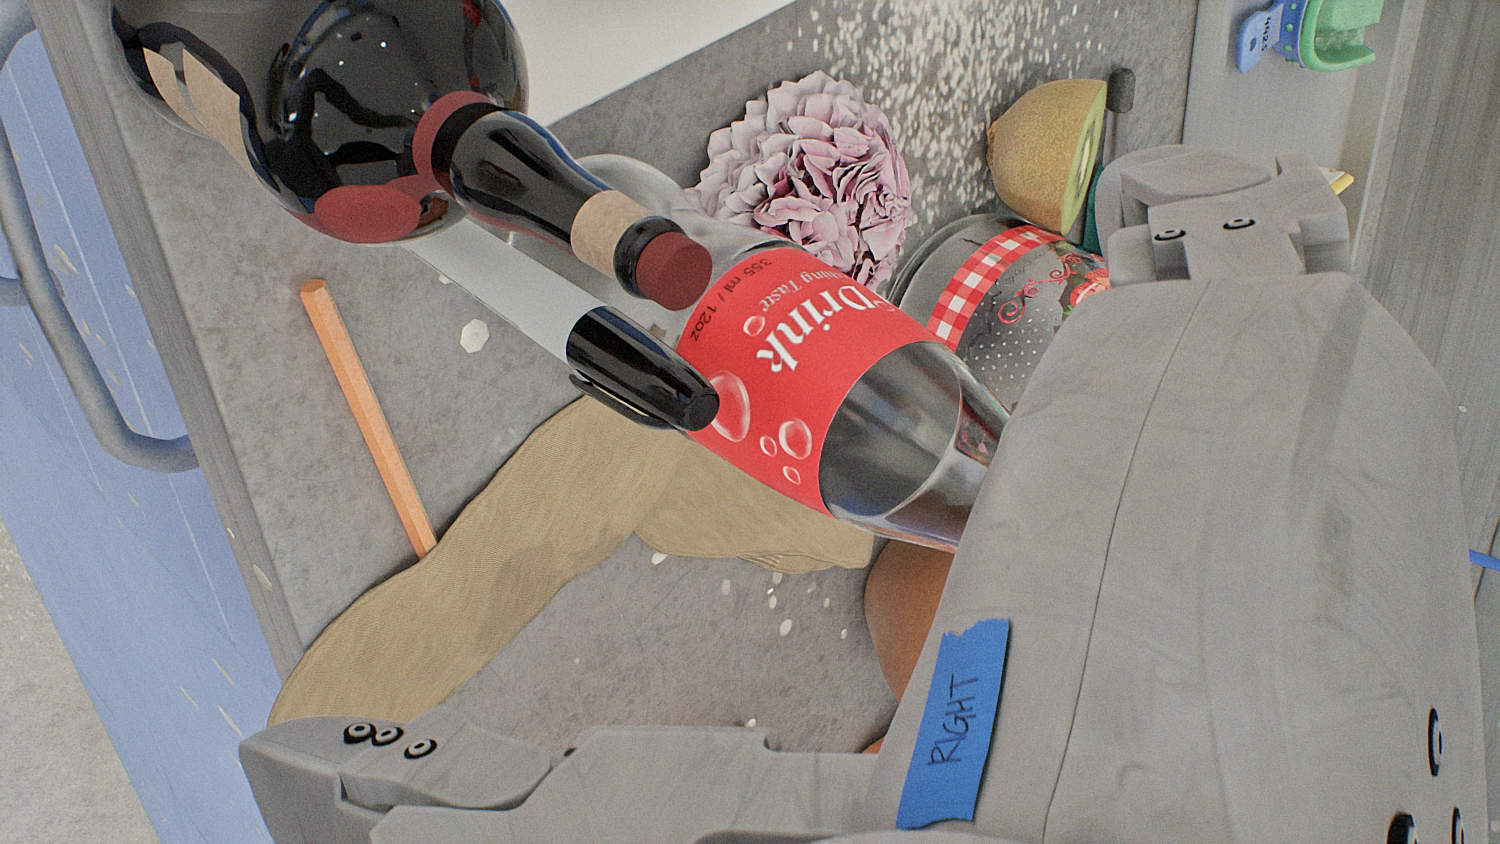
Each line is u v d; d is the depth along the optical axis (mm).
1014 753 111
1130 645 114
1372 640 115
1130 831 103
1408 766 114
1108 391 137
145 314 418
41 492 968
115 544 825
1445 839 129
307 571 449
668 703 597
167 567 729
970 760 112
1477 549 889
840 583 641
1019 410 143
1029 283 535
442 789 155
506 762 157
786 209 469
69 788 1535
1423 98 785
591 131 447
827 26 492
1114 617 116
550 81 419
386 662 481
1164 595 115
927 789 112
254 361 405
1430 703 124
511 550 498
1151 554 118
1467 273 811
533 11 406
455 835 147
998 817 107
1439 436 142
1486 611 929
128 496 722
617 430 502
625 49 431
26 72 498
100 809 1572
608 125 450
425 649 486
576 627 540
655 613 567
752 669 626
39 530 1074
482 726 530
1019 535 126
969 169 574
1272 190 190
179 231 375
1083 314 155
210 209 378
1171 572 116
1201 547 117
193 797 1098
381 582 470
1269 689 109
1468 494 875
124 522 769
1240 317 142
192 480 592
